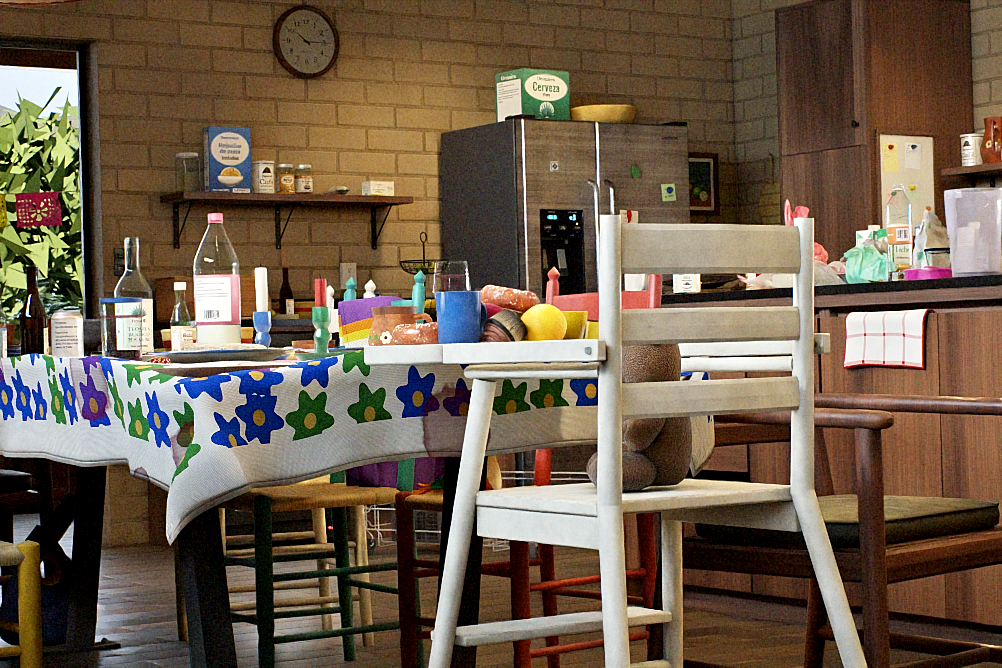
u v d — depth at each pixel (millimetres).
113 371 3270
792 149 8918
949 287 4942
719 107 10158
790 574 3583
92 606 5392
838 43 8658
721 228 2773
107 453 3361
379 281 9054
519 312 3212
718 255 2768
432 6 9234
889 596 5108
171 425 3120
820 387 5315
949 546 3617
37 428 3632
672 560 3191
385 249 9075
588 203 8822
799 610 5483
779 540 3633
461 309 3060
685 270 2744
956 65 8805
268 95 8765
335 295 8931
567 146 8766
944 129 8757
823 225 8761
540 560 4751
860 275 5533
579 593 4674
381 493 4718
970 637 4960
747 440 4070
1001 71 8721
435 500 4437
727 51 10195
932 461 4973
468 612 3826
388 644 5337
